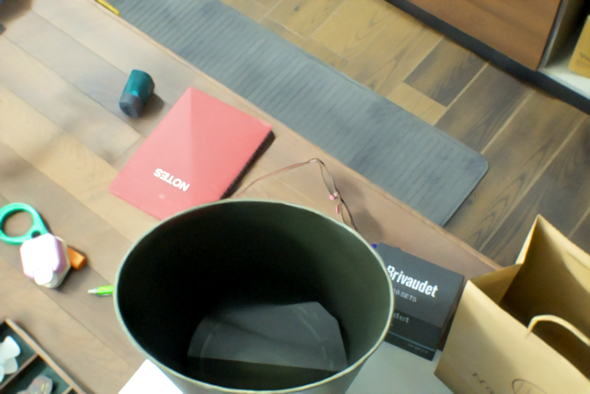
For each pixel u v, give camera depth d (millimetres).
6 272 1165
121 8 2660
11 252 1180
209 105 1279
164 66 1335
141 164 1231
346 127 2411
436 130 2396
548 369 824
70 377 1088
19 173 1244
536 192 2293
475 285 850
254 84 2497
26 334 1094
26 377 1085
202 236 902
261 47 2565
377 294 851
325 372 986
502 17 2285
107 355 1101
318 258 925
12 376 1069
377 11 2629
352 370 773
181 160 1232
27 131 1281
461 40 2541
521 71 2464
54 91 1317
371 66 2523
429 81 2489
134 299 860
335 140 2390
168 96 1305
